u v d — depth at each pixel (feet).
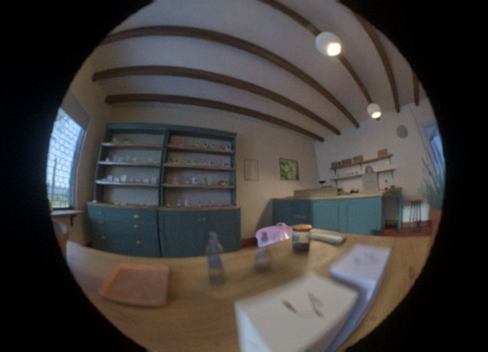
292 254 1.149
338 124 8.430
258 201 8.279
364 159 7.460
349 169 8.780
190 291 0.582
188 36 2.257
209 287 0.658
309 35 2.372
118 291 0.312
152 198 5.497
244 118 8.626
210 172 7.120
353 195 3.566
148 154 5.656
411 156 3.696
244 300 0.544
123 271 0.529
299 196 6.191
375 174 3.111
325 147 11.113
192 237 4.956
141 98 4.608
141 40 1.797
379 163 6.251
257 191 8.355
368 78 3.296
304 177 10.695
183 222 4.906
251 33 2.647
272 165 9.230
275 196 8.946
